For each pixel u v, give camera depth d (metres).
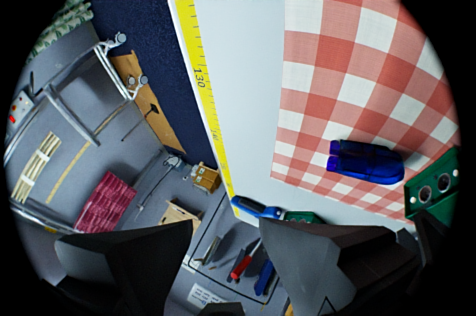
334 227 0.053
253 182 0.332
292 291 0.059
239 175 0.335
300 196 0.287
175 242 0.078
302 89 0.125
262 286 1.631
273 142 0.202
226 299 1.947
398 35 0.053
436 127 0.072
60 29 0.731
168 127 2.356
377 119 0.108
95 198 1.831
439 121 0.067
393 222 0.204
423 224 0.055
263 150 0.226
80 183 1.724
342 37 0.078
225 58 0.135
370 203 0.198
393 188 0.151
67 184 1.529
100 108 1.736
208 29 0.116
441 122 0.066
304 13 0.077
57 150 1.319
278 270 0.075
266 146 0.215
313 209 0.307
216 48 0.130
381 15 0.051
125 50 1.339
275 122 0.173
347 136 0.138
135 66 1.499
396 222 0.199
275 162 0.233
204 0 0.095
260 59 0.122
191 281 2.125
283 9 0.082
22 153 0.871
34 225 1.001
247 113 0.182
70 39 0.987
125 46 1.289
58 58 0.967
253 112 0.176
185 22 0.117
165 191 3.050
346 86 0.103
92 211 1.810
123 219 2.667
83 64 1.240
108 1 0.838
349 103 0.113
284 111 0.154
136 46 1.244
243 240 2.445
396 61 0.067
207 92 0.182
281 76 0.126
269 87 0.141
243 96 0.164
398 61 0.066
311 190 0.249
